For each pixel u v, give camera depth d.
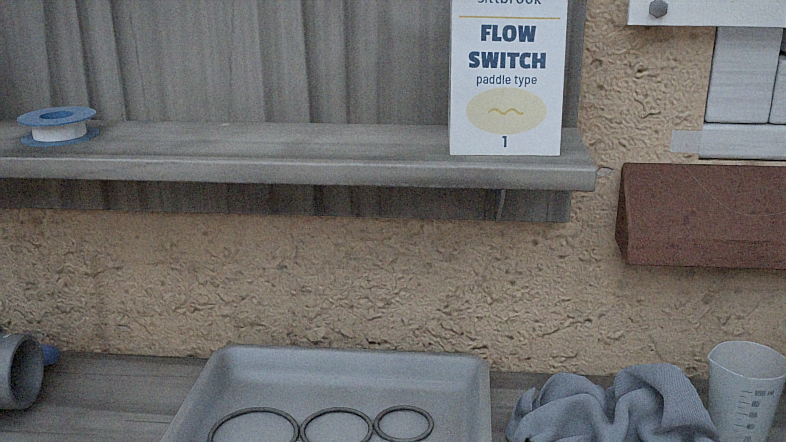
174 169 0.518
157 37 0.592
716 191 0.595
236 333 0.709
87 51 0.601
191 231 0.673
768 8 0.539
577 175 0.493
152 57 0.598
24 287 0.712
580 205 0.632
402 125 0.595
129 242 0.683
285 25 0.580
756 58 0.575
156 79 0.605
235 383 0.666
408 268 0.668
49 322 0.724
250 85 0.600
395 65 0.584
